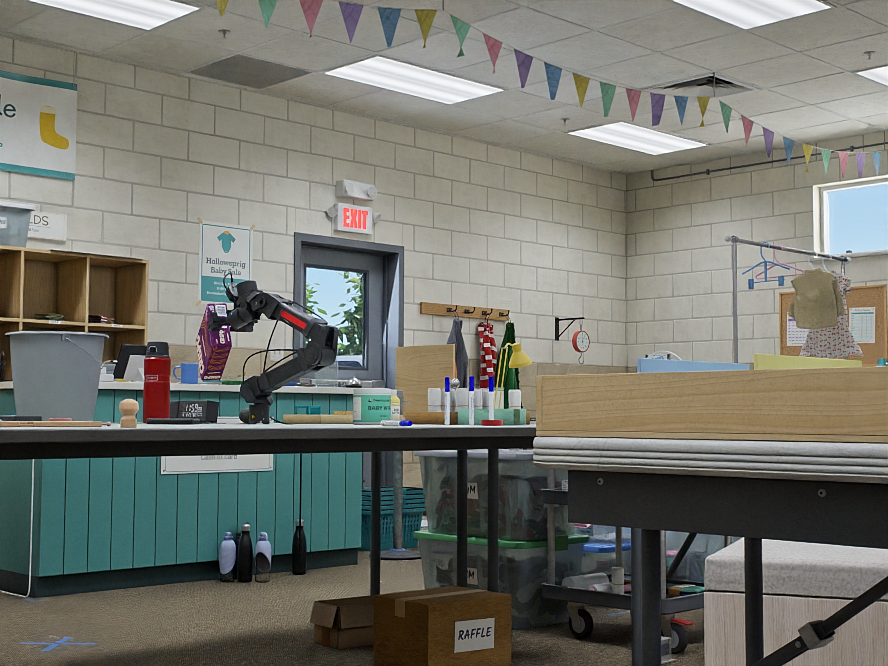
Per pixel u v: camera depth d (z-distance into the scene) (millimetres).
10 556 5390
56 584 5277
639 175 11406
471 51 7644
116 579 5473
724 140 10072
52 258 7322
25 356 3592
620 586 4236
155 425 3212
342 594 5350
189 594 5330
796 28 7162
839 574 2538
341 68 8008
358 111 9149
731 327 10616
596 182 11210
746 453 1497
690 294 10934
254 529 5957
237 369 8421
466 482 4350
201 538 5750
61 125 7589
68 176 7603
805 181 10180
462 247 9978
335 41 7439
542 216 10674
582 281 11006
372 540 4660
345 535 6343
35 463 5267
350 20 5931
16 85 7398
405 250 9547
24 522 5312
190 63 7927
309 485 6198
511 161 10432
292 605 5034
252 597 5250
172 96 8168
